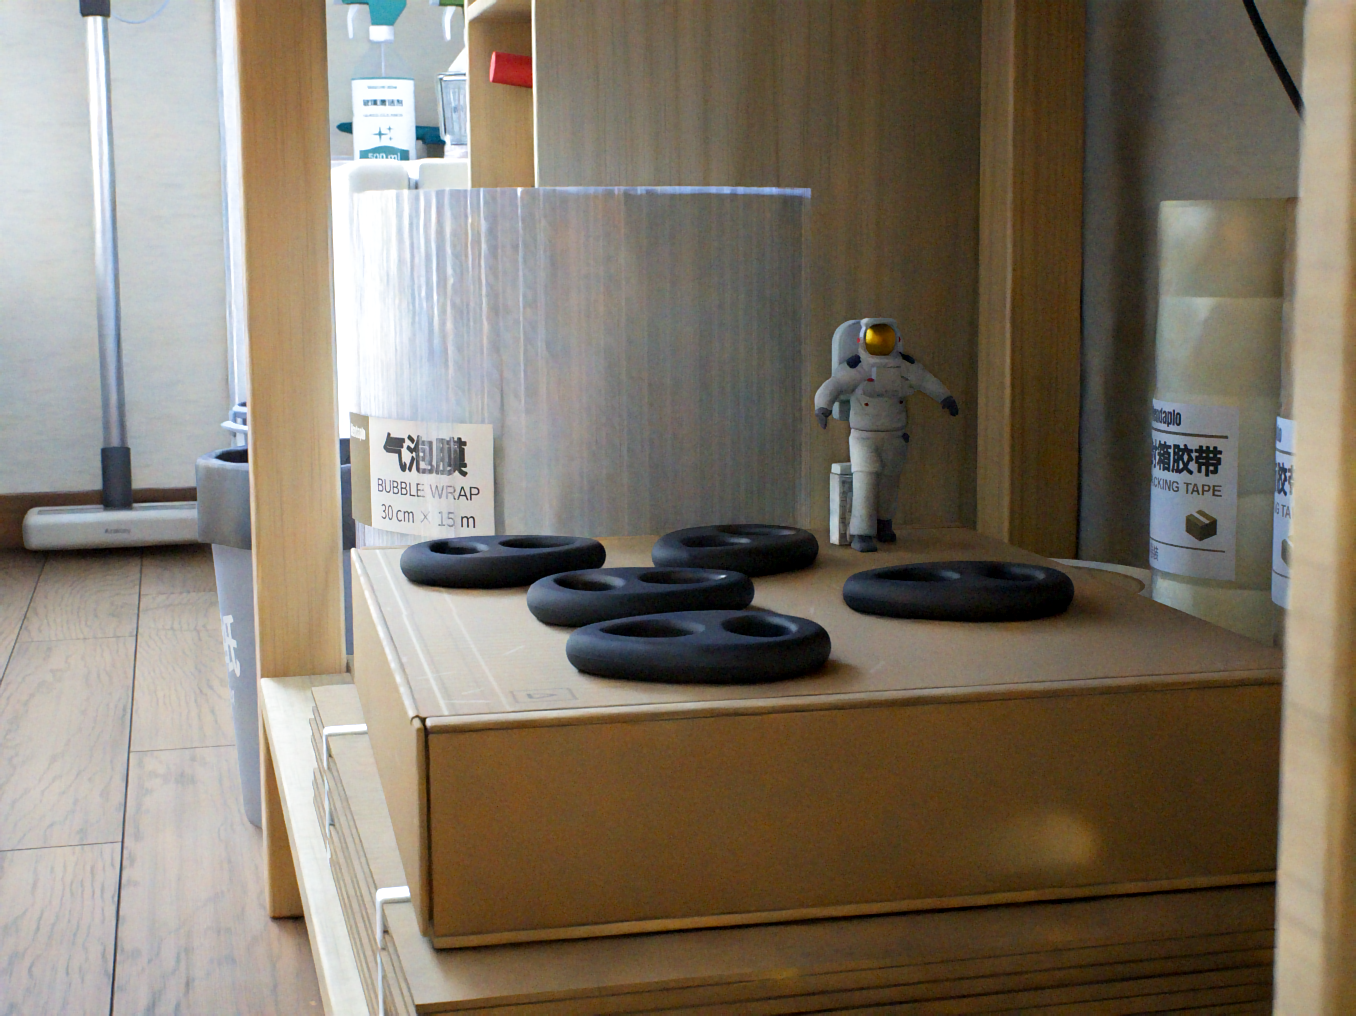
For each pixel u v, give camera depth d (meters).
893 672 0.672
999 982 0.620
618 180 1.399
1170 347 1.035
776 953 0.616
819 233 1.438
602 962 0.610
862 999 0.613
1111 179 1.457
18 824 1.537
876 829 0.641
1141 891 0.663
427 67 2.964
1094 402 1.499
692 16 1.397
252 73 1.245
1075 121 1.378
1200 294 1.014
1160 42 1.378
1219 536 1.019
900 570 0.798
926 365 1.470
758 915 0.637
